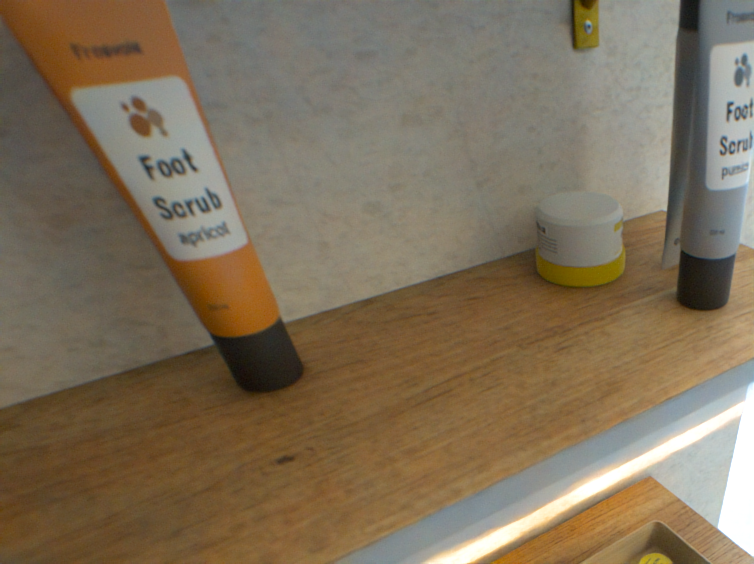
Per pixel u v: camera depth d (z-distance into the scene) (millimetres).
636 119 480
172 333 369
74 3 229
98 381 356
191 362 370
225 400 343
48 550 265
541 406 340
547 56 408
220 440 318
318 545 267
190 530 273
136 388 351
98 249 324
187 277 294
